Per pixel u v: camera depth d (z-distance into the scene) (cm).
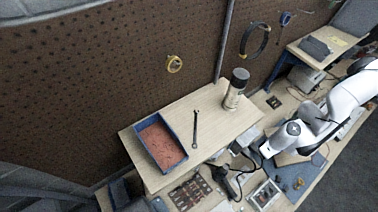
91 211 98.4
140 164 58.7
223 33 58.4
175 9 42.5
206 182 99.3
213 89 79.3
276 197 93.4
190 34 52.4
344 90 57.2
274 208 90.9
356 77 56.0
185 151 57.3
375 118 240.2
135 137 64.5
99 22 33.5
